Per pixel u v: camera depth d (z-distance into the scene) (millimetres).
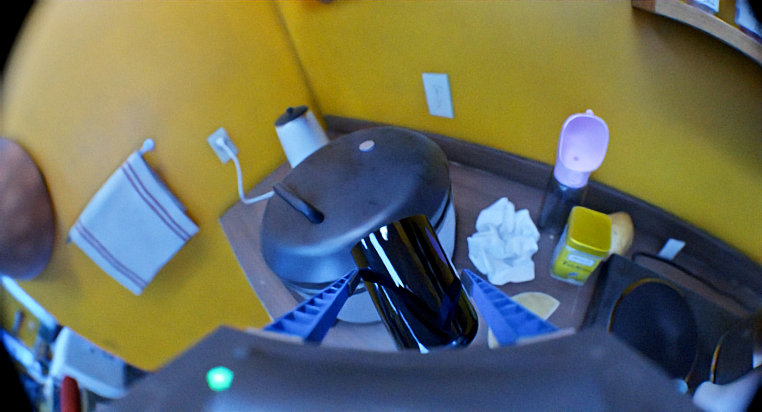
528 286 377
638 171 310
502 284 396
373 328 402
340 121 919
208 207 769
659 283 218
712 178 174
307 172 369
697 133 174
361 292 293
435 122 628
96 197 386
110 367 681
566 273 344
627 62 220
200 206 742
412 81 577
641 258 317
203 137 675
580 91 318
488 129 528
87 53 236
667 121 215
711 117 137
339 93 821
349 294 159
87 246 370
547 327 85
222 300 913
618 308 236
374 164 334
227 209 833
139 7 308
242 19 595
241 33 619
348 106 843
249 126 792
